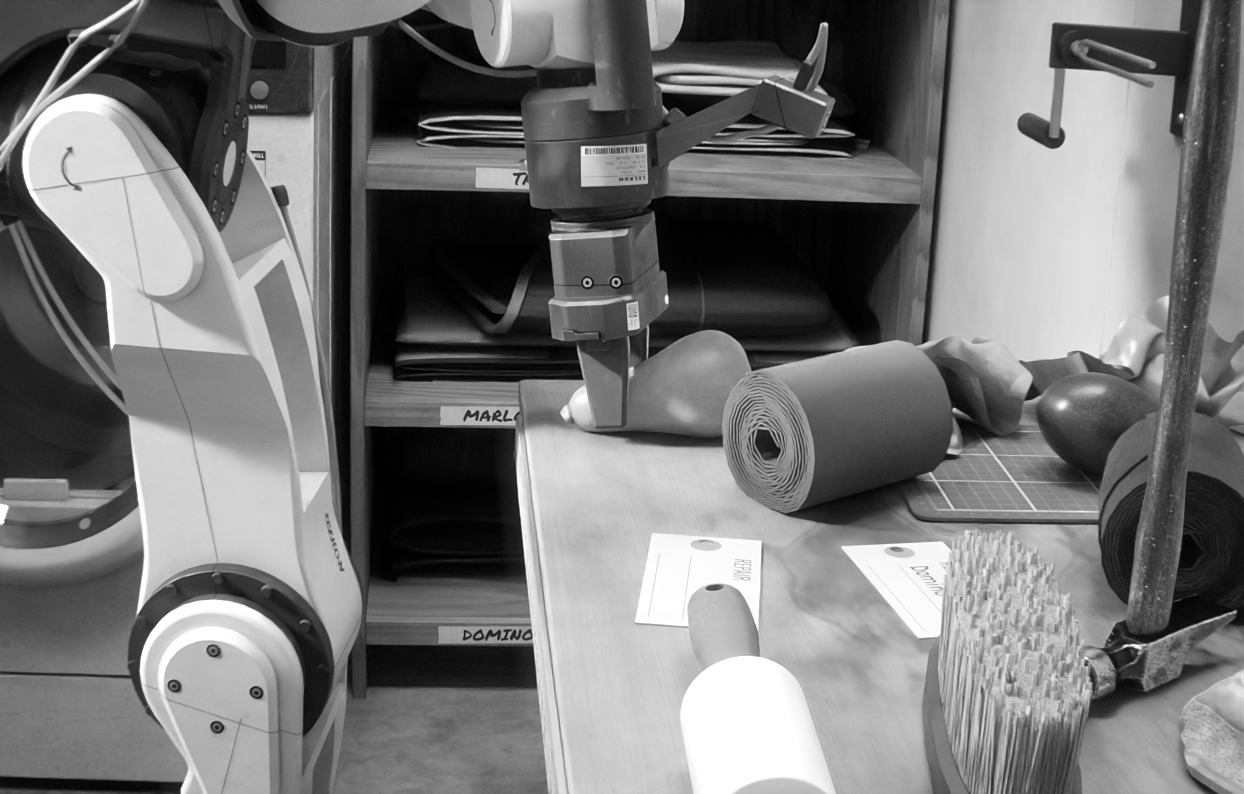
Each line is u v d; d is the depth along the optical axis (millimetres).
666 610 888
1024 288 2024
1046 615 736
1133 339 1171
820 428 996
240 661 1161
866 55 2692
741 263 2575
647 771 733
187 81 1129
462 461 2626
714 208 2909
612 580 924
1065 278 1885
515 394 2446
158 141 1093
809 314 2492
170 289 1103
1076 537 1008
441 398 2413
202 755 1184
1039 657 688
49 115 1077
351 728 2431
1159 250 1624
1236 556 882
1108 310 1757
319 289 2133
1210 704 758
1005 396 1158
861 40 2725
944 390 1053
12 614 2132
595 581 922
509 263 2692
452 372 2489
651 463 1101
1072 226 1863
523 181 2321
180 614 1165
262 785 1188
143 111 1102
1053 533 1013
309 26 863
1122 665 801
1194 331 768
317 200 2084
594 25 1050
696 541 978
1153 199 1639
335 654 1212
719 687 703
